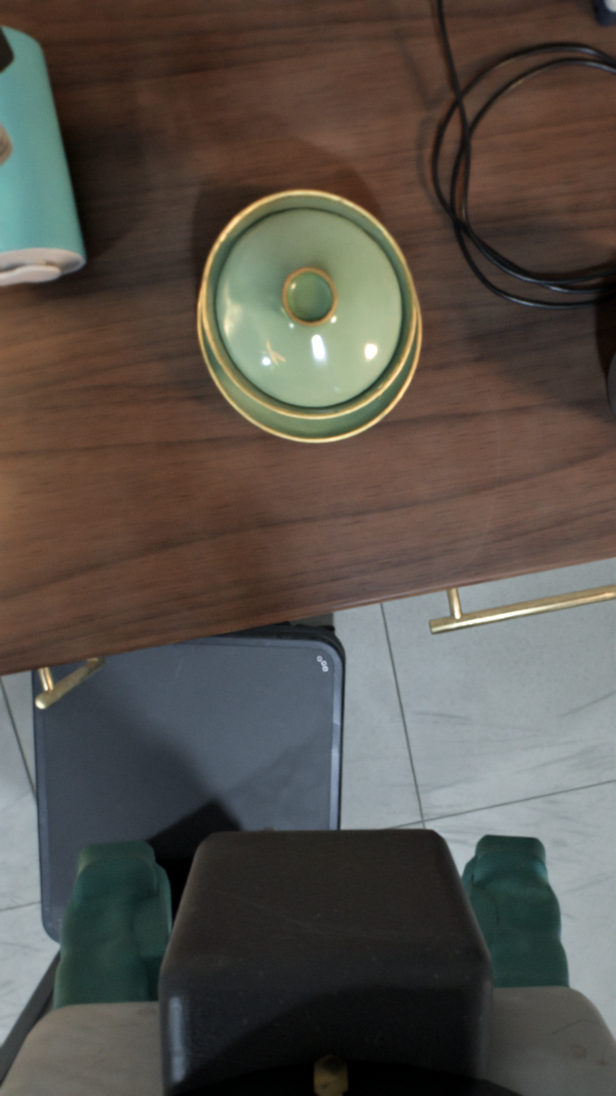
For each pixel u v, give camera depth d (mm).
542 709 1521
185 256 501
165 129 486
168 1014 84
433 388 530
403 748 1508
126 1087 98
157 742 1211
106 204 491
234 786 1236
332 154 498
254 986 84
